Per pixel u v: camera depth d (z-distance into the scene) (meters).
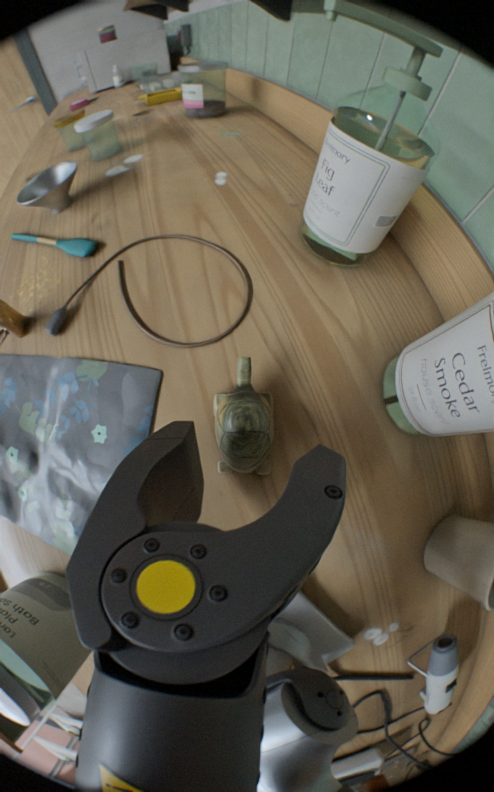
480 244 0.148
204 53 0.293
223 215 0.253
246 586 0.062
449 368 0.123
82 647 0.121
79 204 0.265
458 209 0.150
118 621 0.051
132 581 0.063
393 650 0.163
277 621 0.163
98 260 0.243
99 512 0.085
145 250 0.244
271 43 0.142
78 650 0.115
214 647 0.054
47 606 0.128
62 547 0.184
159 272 0.238
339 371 0.221
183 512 0.143
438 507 0.197
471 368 0.104
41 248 0.251
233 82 0.312
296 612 0.169
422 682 0.139
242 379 0.193
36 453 0.203
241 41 0.173
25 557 0.185
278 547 0.073
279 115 0.291
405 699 0.132
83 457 0.198
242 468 0.190
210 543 0.076
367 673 0.157
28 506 0.194
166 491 0.122
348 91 0.150
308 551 0.071
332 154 0.128
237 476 0.205
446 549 0.158
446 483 0.201
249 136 0.297
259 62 0.210
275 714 0.060
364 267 0.242
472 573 0.114
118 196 0.265
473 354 0.102
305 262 0.241
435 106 0.078
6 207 0.281
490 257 0.143
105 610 0.055
